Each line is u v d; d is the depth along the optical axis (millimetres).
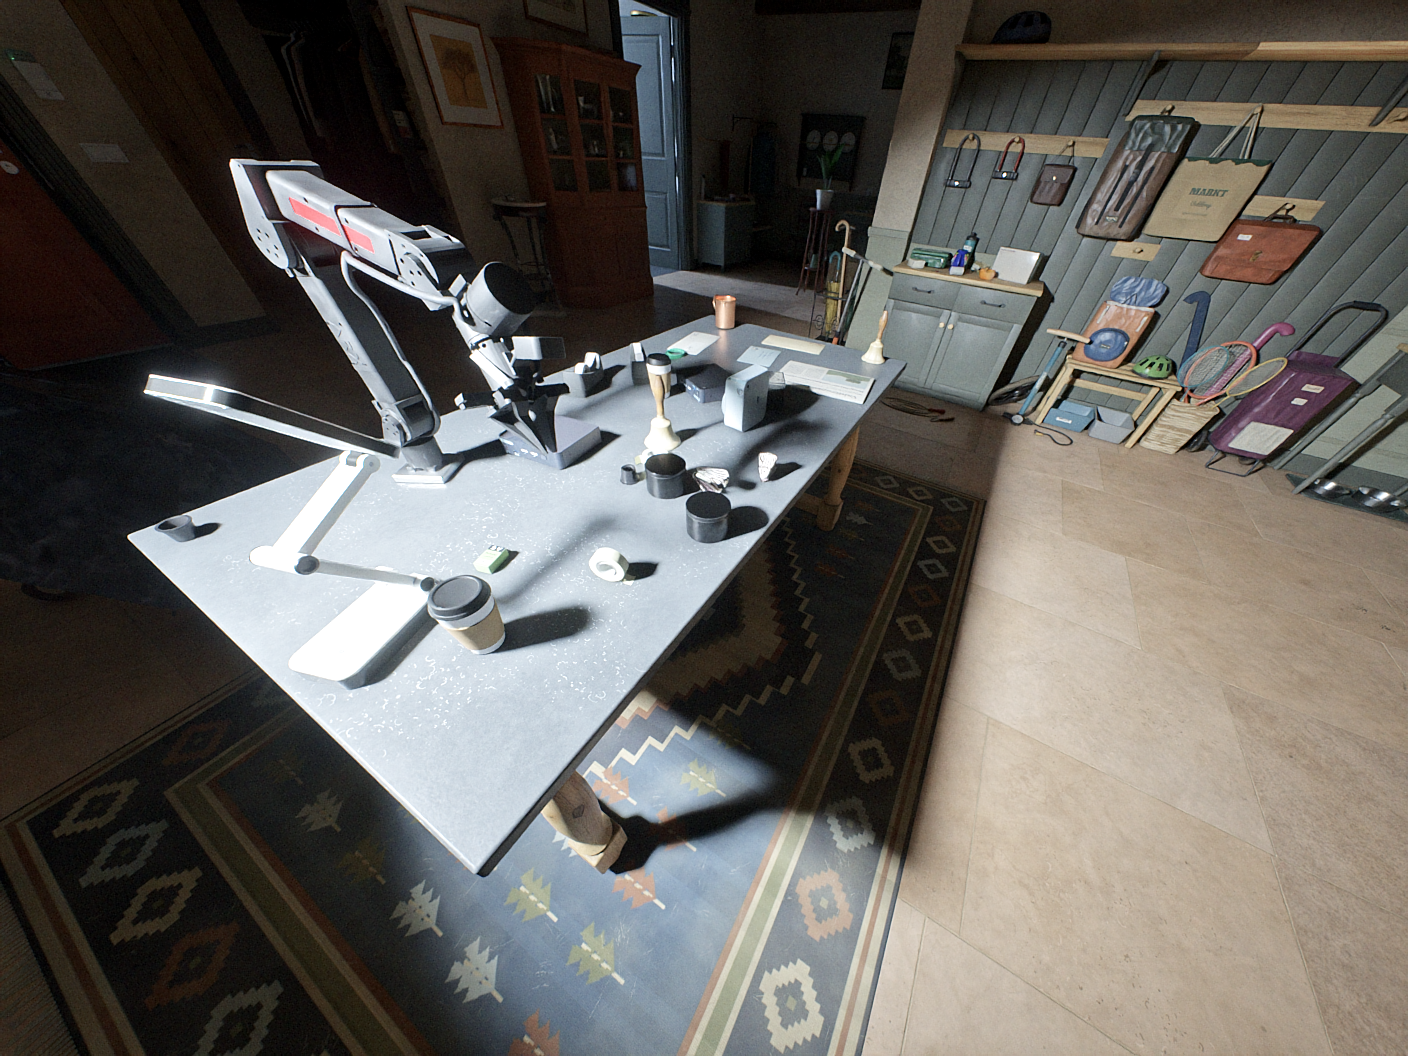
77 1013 790
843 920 959
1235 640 1650
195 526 663
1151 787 1222
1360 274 2171
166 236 2736
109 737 1139
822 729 1278
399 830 1026
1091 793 1199
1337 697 1489
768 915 956
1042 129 2415
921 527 2033
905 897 1000
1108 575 1878
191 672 1284
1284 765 1296
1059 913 998
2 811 1007
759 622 1556
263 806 1044
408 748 461
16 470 1052
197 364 2796
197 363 2807
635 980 868
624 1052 798
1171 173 2281
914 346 3041
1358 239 2115
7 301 2464
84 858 951
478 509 759
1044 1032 856
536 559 679
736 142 5871
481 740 472
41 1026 778
